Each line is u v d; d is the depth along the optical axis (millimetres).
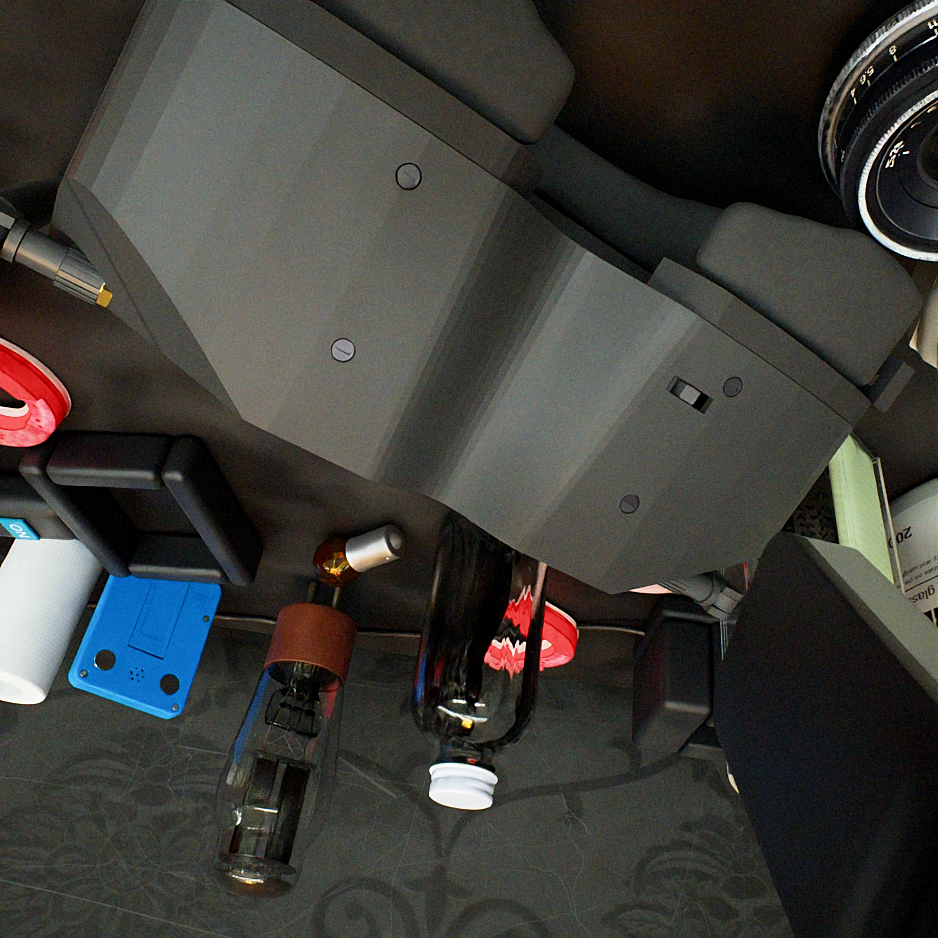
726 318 172
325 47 139
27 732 477
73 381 325
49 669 404
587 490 179
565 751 487
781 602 77
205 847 448
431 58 144
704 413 179
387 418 162
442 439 175
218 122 142
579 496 179
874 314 187
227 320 150
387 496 360
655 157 215
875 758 57
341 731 487
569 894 444
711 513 191
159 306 154
